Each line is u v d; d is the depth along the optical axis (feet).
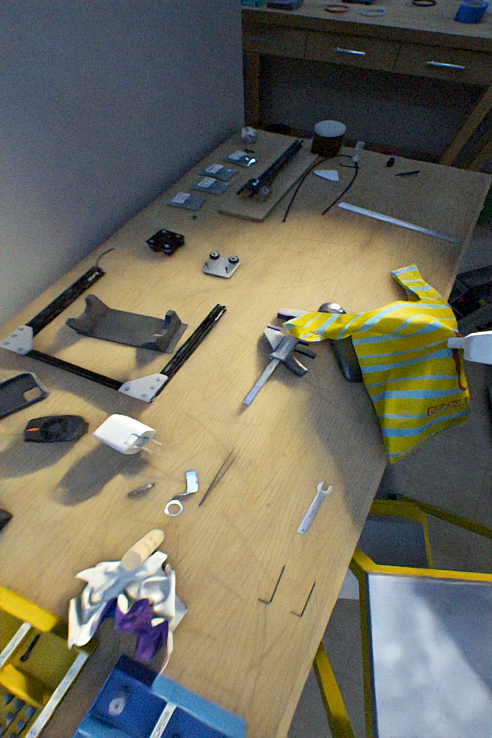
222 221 2.152
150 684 0.978
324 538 1.223
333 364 1.602
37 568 1.175
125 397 1.513
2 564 1.181
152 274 1.909
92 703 0.946
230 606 1.119
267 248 2.021
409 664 1.113
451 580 1.247
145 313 1.763
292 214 2.189
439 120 5.826
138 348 1.650
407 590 1.218
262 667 1.040
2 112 1.274
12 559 1.189
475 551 3.528
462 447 4.099
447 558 3.495
